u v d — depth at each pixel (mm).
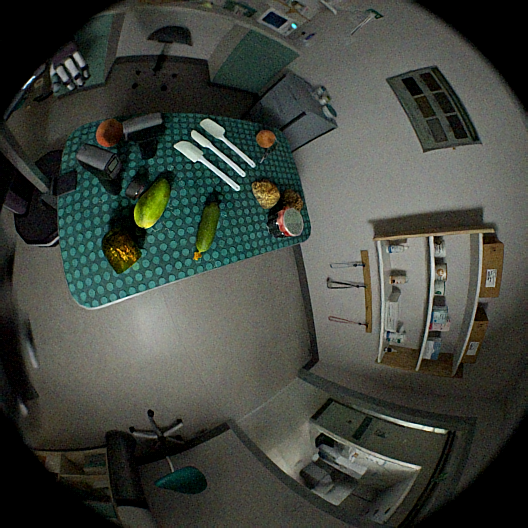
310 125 961
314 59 798
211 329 1262
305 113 794
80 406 466
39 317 415
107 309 801
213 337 1268
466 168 436
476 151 323
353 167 1074
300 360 1885
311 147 1277
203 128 448
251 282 1500
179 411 1005
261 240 587
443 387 701
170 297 1087
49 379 342
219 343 1295
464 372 556
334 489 1874
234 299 1396
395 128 709
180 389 1051
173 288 1104
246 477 617
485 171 323
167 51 647
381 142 834
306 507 286
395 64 398
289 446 1818
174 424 948
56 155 344
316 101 885
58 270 570
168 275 405
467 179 458
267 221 604
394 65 410
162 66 793
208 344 1238
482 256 402
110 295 307
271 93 878
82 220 257
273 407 1622
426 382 857
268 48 739
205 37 631
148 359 940
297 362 1853
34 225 322
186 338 1136
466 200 511
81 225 256
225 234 507
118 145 291
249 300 1483
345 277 1416
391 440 1102
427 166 656
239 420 1340
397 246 907
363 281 1285
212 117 464
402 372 1069
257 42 650
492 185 312
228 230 513
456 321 678
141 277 361
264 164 602
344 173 1148
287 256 1766
